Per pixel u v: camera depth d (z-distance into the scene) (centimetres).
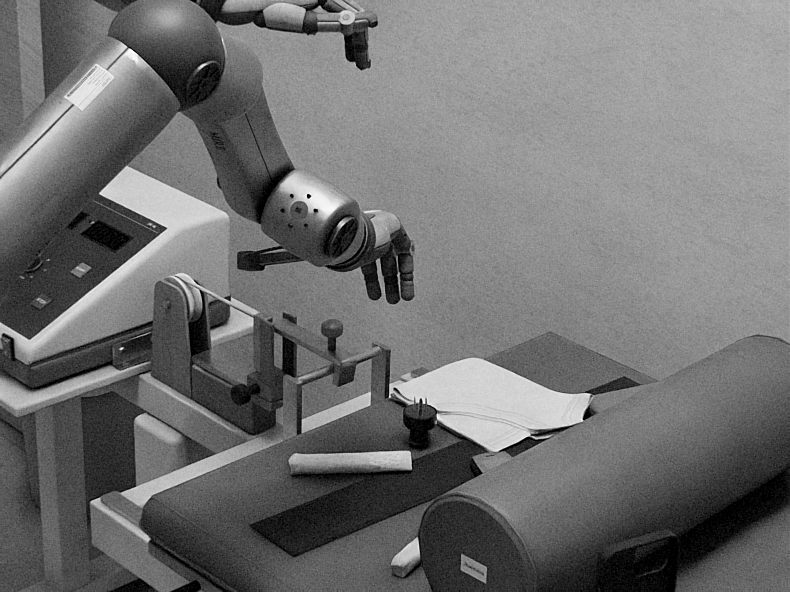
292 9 197.0
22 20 304.8
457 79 255.2
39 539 310.9
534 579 171.4
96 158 148.6
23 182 146.5
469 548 176.1
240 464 207.8
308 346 224.8
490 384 224.3
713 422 191.6
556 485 177.1
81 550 285.6
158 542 200.6
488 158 254.9
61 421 274.5
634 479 182.1
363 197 276.7
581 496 177.5
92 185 149.5
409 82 262.5
